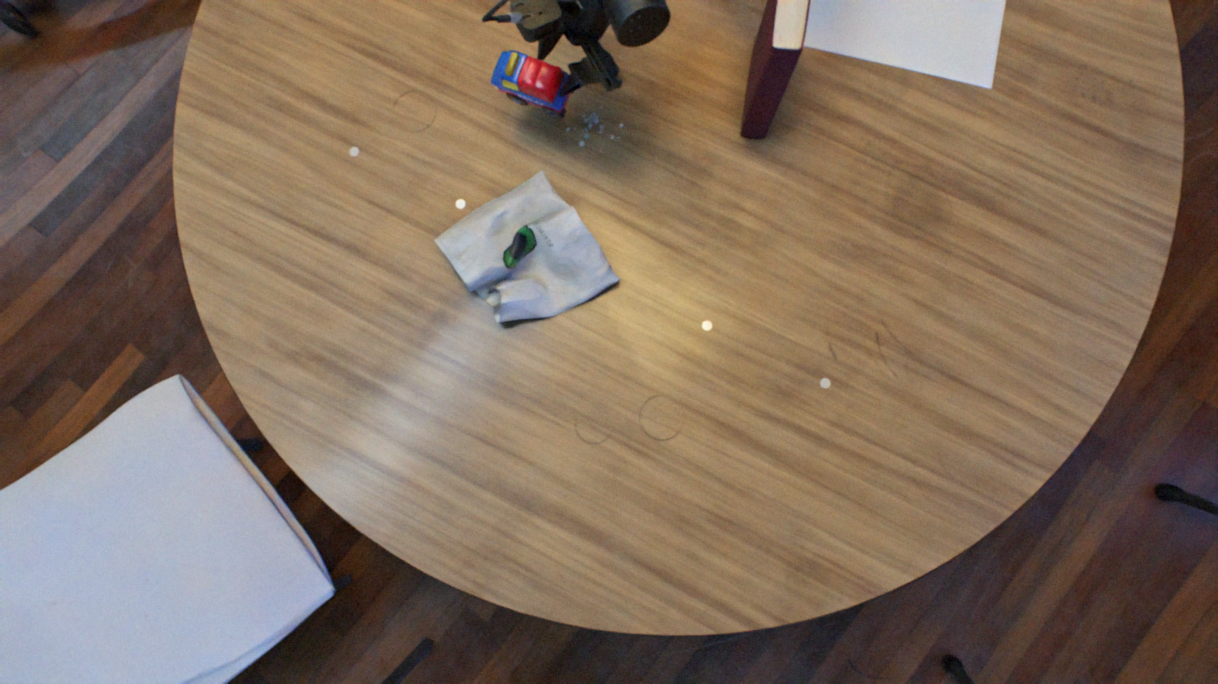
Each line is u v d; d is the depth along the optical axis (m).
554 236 0.927
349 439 0.957
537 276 0.982
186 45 1.856
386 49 1.044
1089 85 1.011
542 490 0.941
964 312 0.964
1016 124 1.004
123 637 1.193
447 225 1.000
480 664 1.623
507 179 1.009
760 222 0.990
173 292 1.761
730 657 1.615
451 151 1.017
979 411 0.943
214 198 1.015
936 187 0.992
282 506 1.293
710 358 0.962
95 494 1.192
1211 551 1.627
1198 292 1.711
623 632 0.911
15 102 1.839
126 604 1.201
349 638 1.636
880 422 0.944
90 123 1.830
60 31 1.865
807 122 1.011
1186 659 1.597
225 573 1.198
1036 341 0.956
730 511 0.931
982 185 0.991
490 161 1.013
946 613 1.618
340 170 1.017
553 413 0.956
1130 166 0.991
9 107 1.837
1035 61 1.018
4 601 1.186
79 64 1.853
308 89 1.037
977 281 0.970
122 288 1.765
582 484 0.941
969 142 1.001
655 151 1.010
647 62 1.031
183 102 1.039
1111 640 1.603
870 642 1.613
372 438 0.957
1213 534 1.632
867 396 0.950
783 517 0.928
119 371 1.735
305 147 1.023
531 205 0.960
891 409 0.946
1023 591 1.622
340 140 1.024
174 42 1.858
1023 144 0.999
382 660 1.628
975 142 1.001
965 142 1.001
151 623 1.195
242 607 1.193
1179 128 0.997
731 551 0.923
